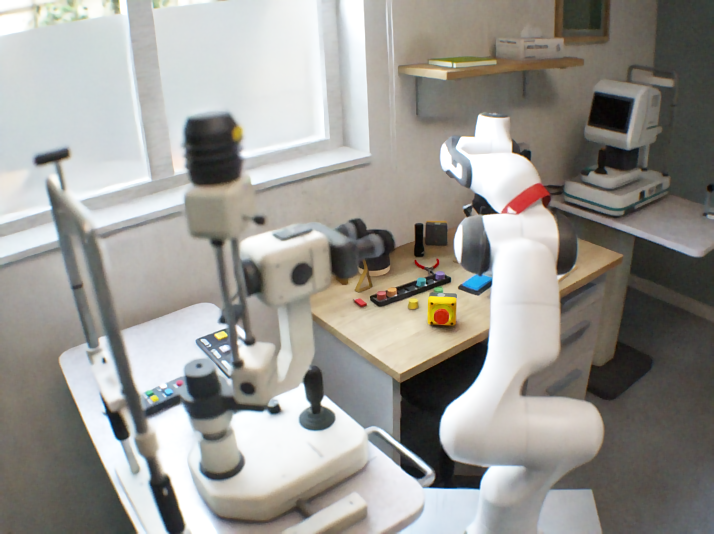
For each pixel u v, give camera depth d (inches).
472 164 45.25
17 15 159.67
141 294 58.46
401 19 65.31
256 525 33.59
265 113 66.36
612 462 77.71
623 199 76.96
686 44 95.27
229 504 33.03
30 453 56.20
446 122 75.19
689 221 76.70
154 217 55.61
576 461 32.83
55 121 52.72
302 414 38.63
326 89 68.88
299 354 34.89
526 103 83.40
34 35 48.44
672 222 76.54
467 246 38.61
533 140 87.24
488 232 38.23
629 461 77.44
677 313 112.17
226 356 49.36
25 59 48.78
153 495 27.05
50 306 52.90
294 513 34.39
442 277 66.81
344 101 70.31
